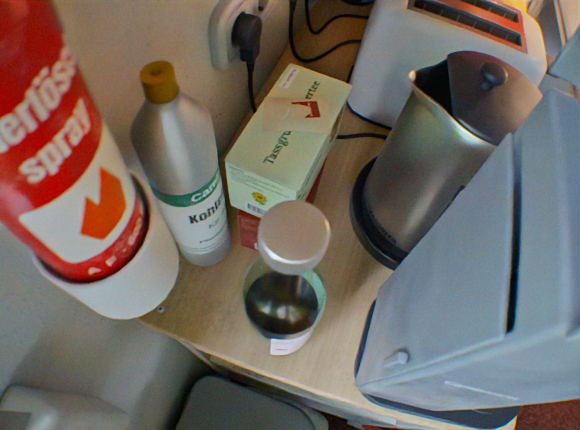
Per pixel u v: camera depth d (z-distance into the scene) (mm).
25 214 130
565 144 144
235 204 386
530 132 172
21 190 119
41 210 132
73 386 320
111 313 237
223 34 365
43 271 190
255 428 714
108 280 193
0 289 200
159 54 295
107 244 179
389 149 383
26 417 207
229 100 495
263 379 711
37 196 126
